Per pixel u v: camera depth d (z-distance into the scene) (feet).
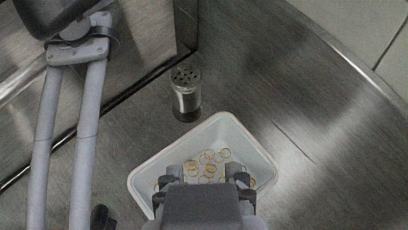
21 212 1.627
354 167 1.498
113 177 1.768
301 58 1.366
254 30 1.524
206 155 1.844
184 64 1.676
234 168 0.756
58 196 1.695
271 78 1.669
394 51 0.987
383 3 0.907
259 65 1.687
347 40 1.160
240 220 0.360
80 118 0.826
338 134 1.464
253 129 1.931
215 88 2.070
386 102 1.078
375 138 1.245
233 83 2.067
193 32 2.238
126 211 1.674
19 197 1.673
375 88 1.091
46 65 1.128
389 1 0.880
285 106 1.723
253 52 1.655
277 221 1.658
